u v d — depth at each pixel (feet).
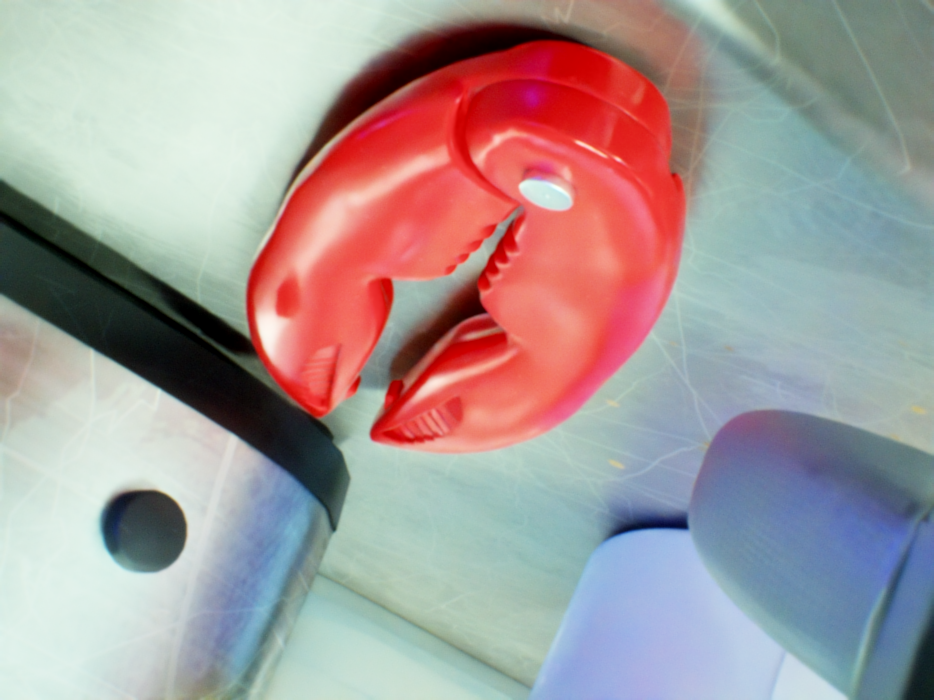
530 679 1.699
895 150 0.731
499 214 0.794
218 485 1.120
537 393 0.944
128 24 0.844
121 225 1.065
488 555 1.392
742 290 0.863
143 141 0.952
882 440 0.675
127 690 1.079
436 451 1.082
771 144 0.742
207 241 1.040
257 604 1.149
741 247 0.827
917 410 0.906
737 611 1.118
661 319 0.922
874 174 0.736
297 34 0.798
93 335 1.077
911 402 0.905
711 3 0.685
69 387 1.067
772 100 0.714
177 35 0.837
